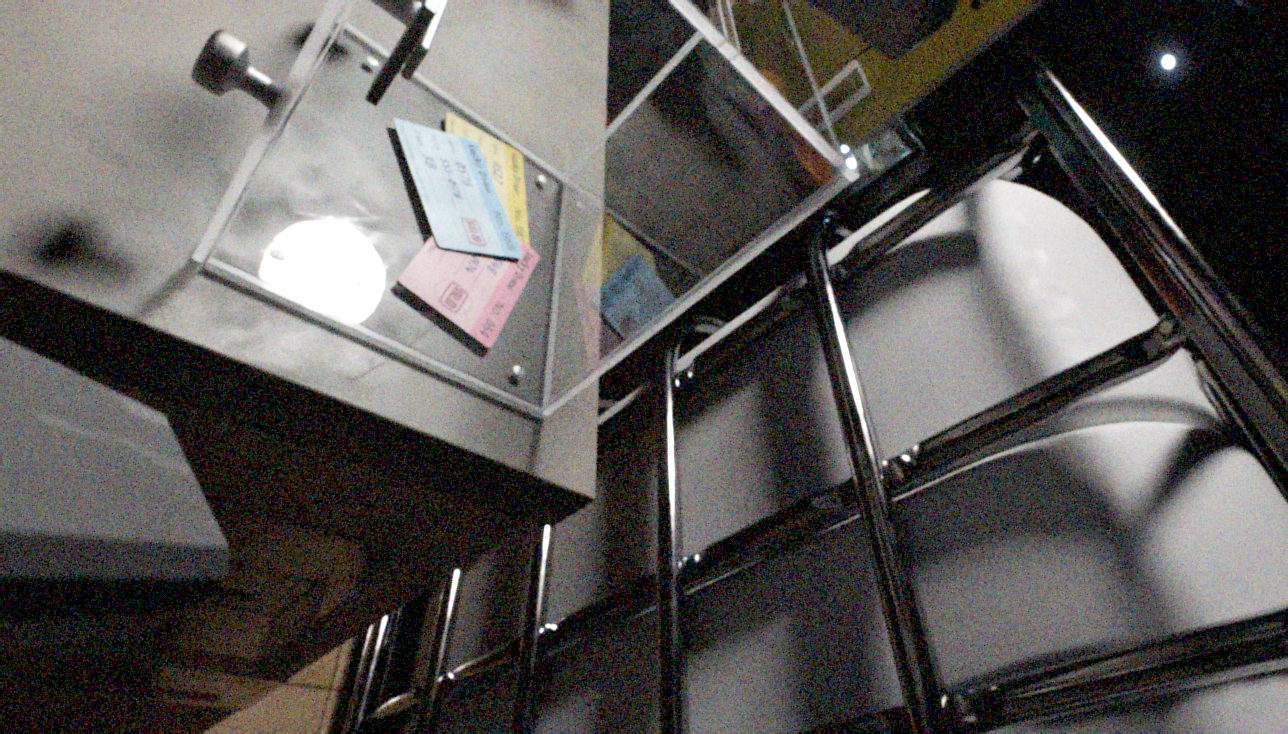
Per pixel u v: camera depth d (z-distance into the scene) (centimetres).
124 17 29.3
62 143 24.8
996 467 44.5
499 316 36.1
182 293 25.2
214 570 5.8
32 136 24.2
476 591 89.6
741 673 52.1
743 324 67.9
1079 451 42.1
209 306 25.7
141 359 25.0
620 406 85.7
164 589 5.4
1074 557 39.0
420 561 39.5
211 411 27.7
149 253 25.1
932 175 249.7
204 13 32.6
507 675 75.7
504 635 79.6
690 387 74.2
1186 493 38.9
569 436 36.1
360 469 31.6
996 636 39.7
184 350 24.7
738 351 69.1
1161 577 36.4
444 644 84.2
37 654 47.5
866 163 263.2
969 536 43.6
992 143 248.2
